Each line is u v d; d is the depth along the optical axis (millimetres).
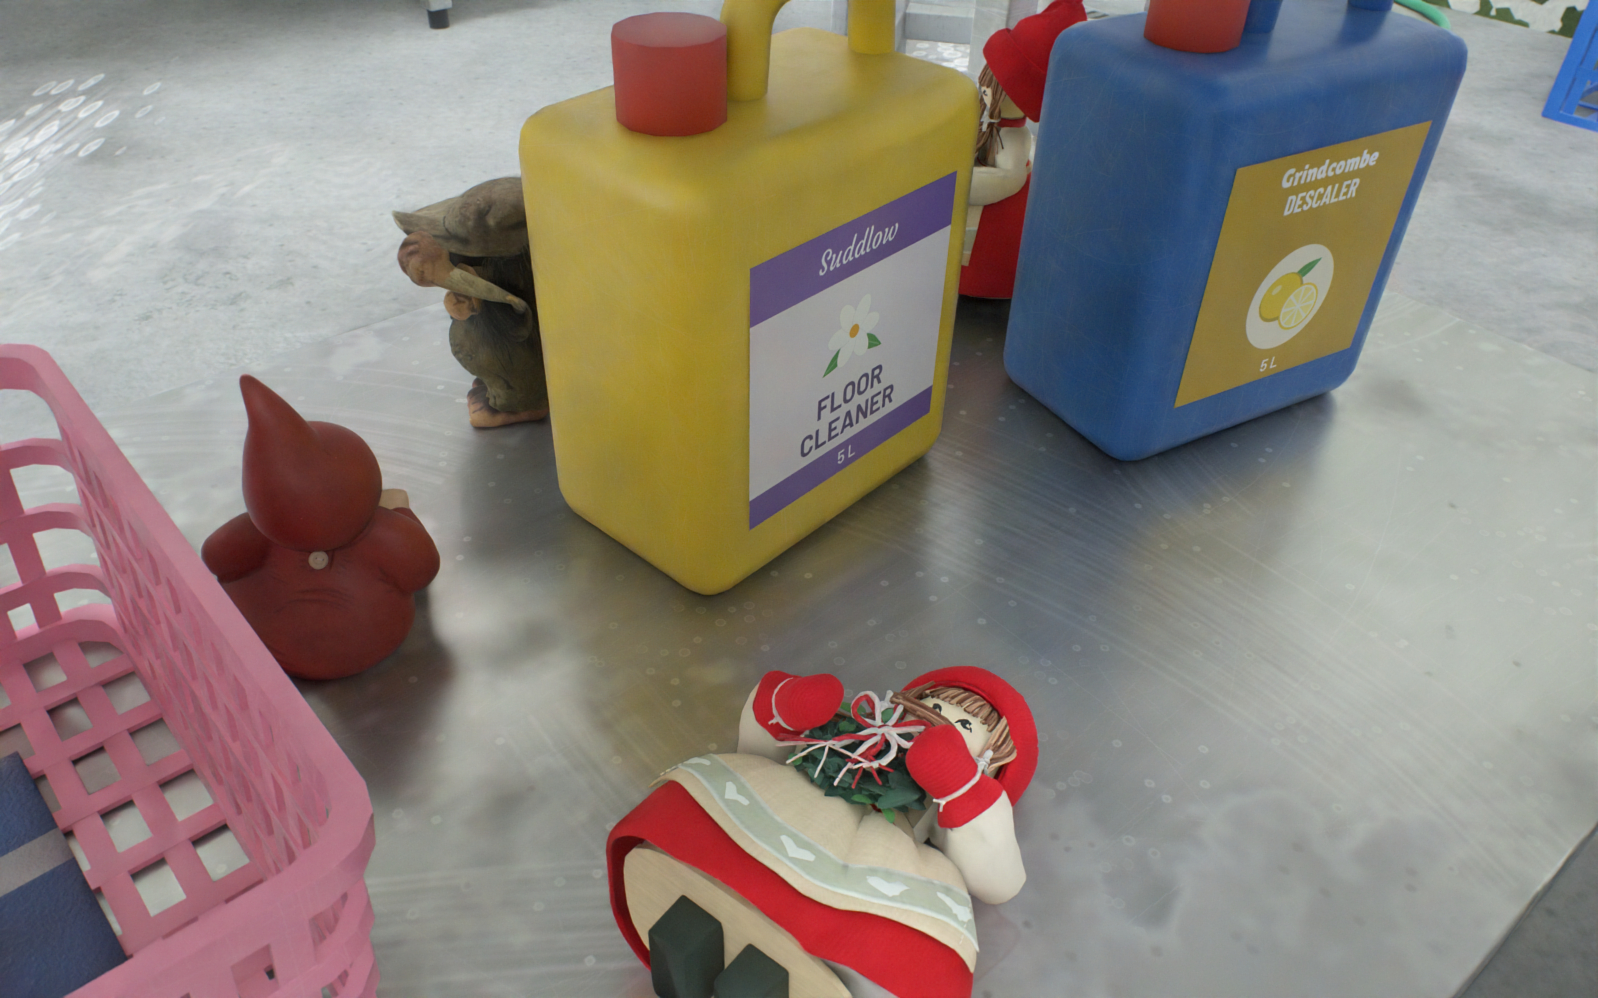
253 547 519
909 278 559
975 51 982
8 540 510
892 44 556
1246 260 598
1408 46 583
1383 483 657
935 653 548
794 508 574
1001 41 717
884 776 393
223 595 369
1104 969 426
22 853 449
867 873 351
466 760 495
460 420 689
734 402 501
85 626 541
